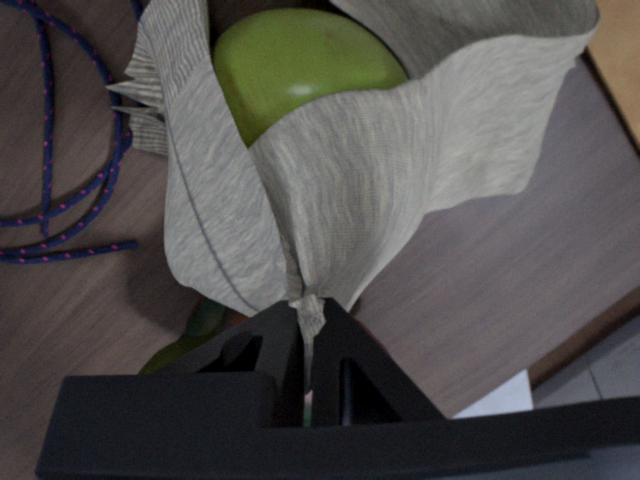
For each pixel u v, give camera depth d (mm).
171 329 275
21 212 250
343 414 121
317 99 130
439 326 246
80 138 224
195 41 150
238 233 139
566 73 164
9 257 260
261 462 71
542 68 144
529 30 155
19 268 269
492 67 151
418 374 265
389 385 101
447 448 64
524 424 61
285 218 128
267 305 138
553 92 155
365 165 125
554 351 1337
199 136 147
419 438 66
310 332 115
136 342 284
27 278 272
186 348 217
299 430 73
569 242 205
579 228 200
